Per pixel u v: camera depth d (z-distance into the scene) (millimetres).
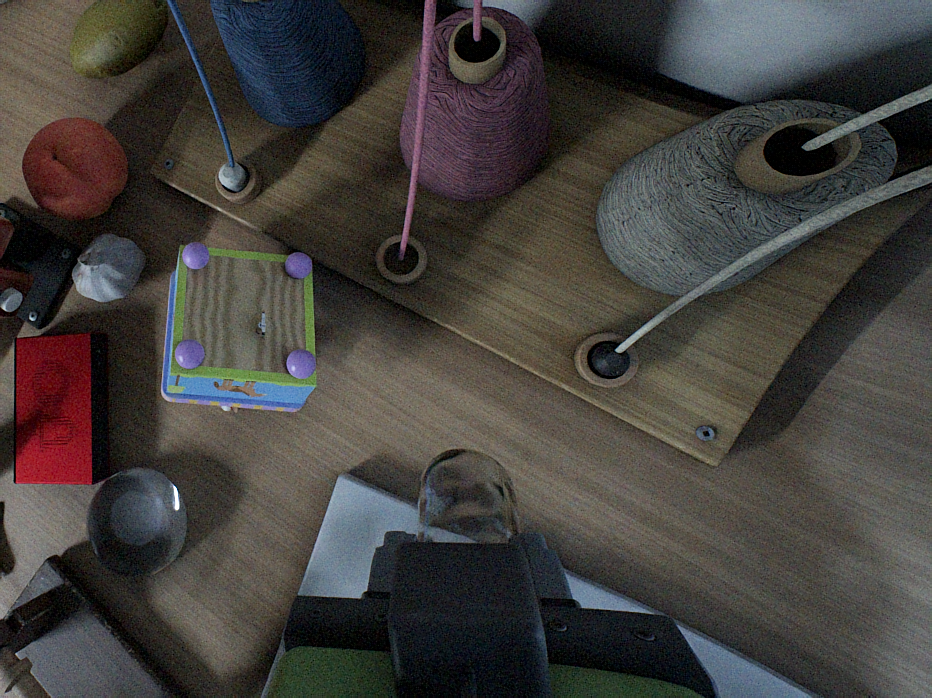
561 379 424
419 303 461
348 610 186
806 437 392
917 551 378
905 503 380
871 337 390
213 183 528
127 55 541
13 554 572
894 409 384
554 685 147
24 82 632
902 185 192
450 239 459
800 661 386
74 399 536
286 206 504
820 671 384
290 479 495
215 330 432
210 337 430
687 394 398
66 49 619
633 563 412
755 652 391
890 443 383
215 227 542
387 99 486
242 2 394
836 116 285
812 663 385
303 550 485
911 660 377
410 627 144
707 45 381
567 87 444
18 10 645
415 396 471
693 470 407
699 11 357
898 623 379
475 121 346
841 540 385
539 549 211
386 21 494
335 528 464
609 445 425
